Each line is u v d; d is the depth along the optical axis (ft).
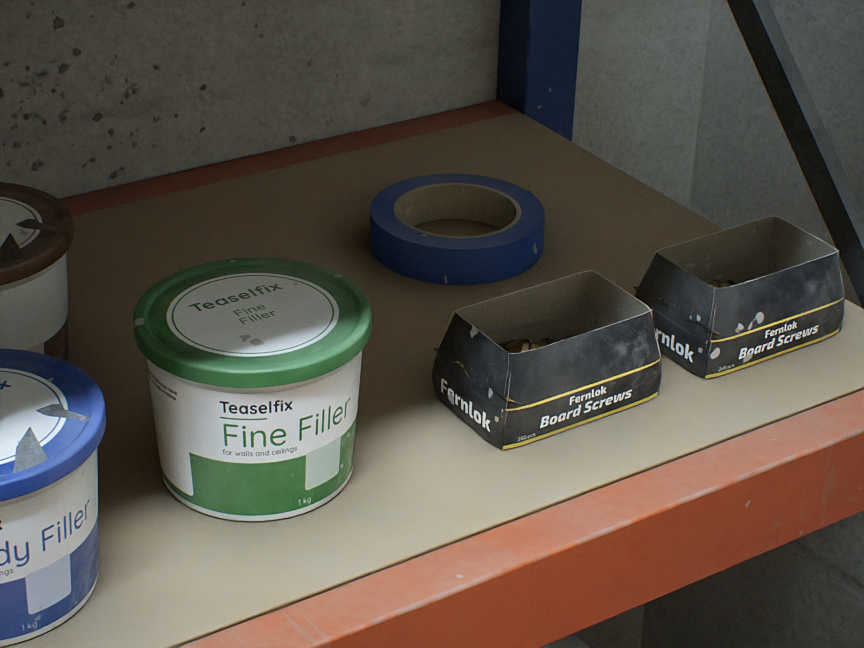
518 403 2.900
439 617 2.608
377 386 3.107
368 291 3.424
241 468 2.671
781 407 3.078
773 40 3.547
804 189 4.527
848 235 3.495
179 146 3.914
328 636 2.500
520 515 2.773
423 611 2.581
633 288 3.463
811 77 4.400
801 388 3.138
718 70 4.697
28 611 2.439
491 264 3.448
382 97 4.174
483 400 2.929
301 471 2.703
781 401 3.096
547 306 3.148
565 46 4.246
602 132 4.637
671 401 3.087
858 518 4.676
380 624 2.540
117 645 2.466
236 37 3.873
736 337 3.141
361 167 3.950
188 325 2.684
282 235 3.633
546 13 4.167
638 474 2.887
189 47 3.817
